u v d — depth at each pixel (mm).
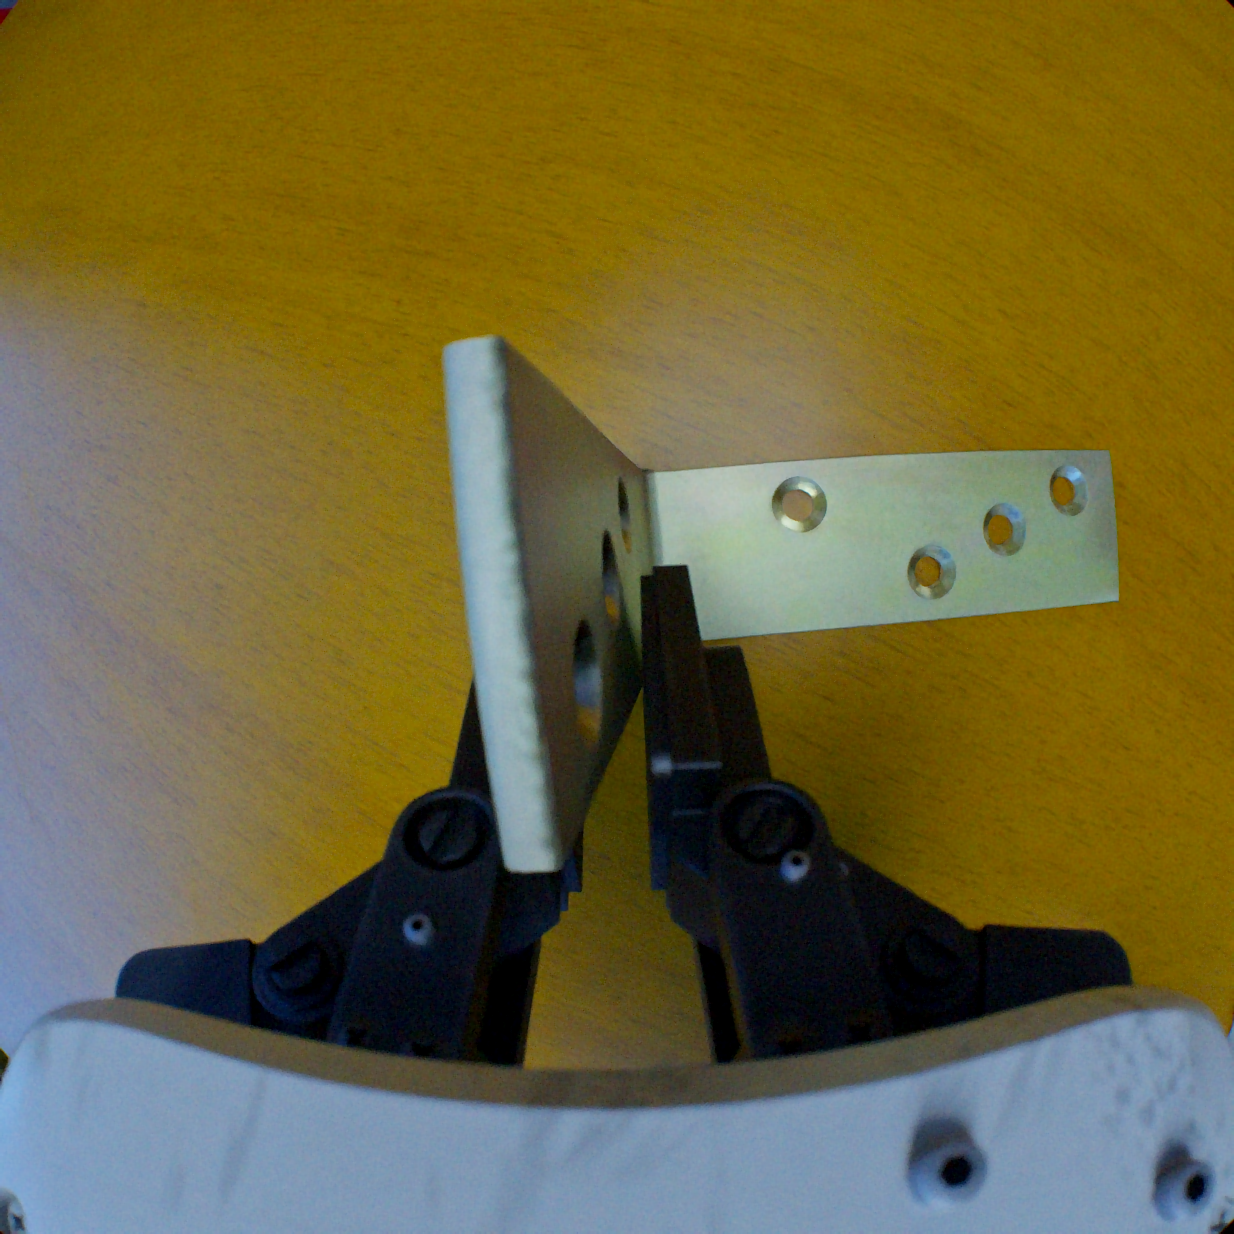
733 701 80
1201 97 97
